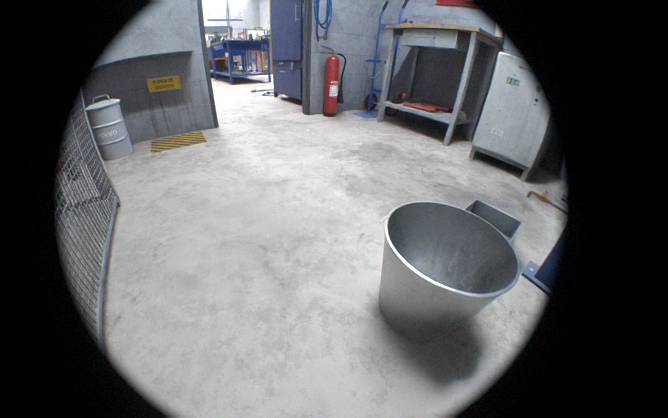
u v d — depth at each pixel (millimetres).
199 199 1008
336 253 756
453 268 590
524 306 568
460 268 571
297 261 724
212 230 837
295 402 410
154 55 1377
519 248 775
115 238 775
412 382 437
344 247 780
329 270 697
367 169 1306
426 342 511
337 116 2374
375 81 2636
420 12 1896
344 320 564
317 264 715
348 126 2059
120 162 1349
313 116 2348
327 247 778
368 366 470
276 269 695
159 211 925
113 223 846
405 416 381
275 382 440
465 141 1849
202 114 1843
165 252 734
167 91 1615
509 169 1400
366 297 620
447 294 361
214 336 516
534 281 627
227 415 379
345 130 1949
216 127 1952
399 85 2390
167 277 651
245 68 6241
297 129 1941
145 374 421
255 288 637
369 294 628
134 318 531
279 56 2806
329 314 577
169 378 424
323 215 930
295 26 2317
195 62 1619
